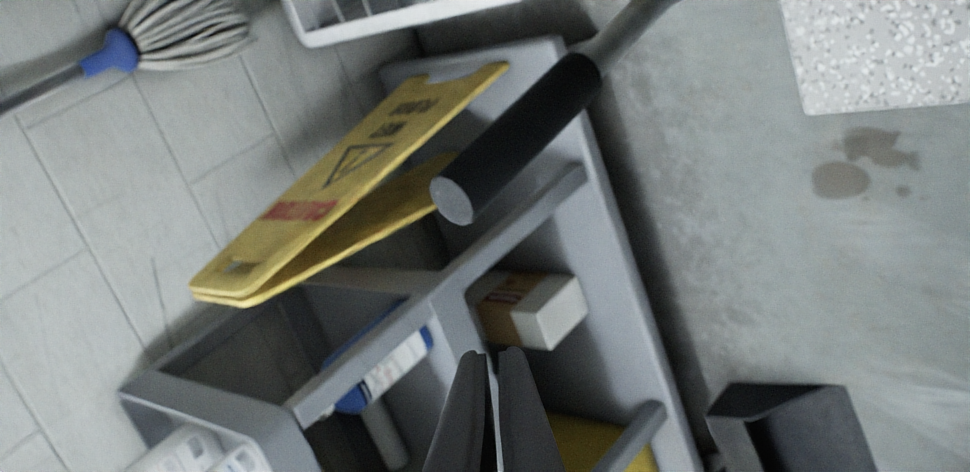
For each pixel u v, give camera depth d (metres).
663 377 1.802
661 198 1.790
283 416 1.253
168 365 1.579
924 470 1.698
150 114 1.627
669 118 1.682
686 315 1.902
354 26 1.684
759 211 1.654
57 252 1.527
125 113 1.597
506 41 1.853
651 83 1.670
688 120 1.657
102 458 1.586
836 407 1.757
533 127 0.532
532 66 1.613
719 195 1.694
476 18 1.876
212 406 1.353
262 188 1.779
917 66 0.416
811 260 1.632
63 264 1.534
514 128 0.526
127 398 1.563
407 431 1.794
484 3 1.446
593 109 1.791
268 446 1.230
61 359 1.536
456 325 1.448
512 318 1.790
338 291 1.697
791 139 1.539
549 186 1.607
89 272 1.563
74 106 1.539
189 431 1.464
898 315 1.571
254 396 1.779
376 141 1.618
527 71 1.627
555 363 1.999
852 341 1.661
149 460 1.426
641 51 1.650
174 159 1.658
